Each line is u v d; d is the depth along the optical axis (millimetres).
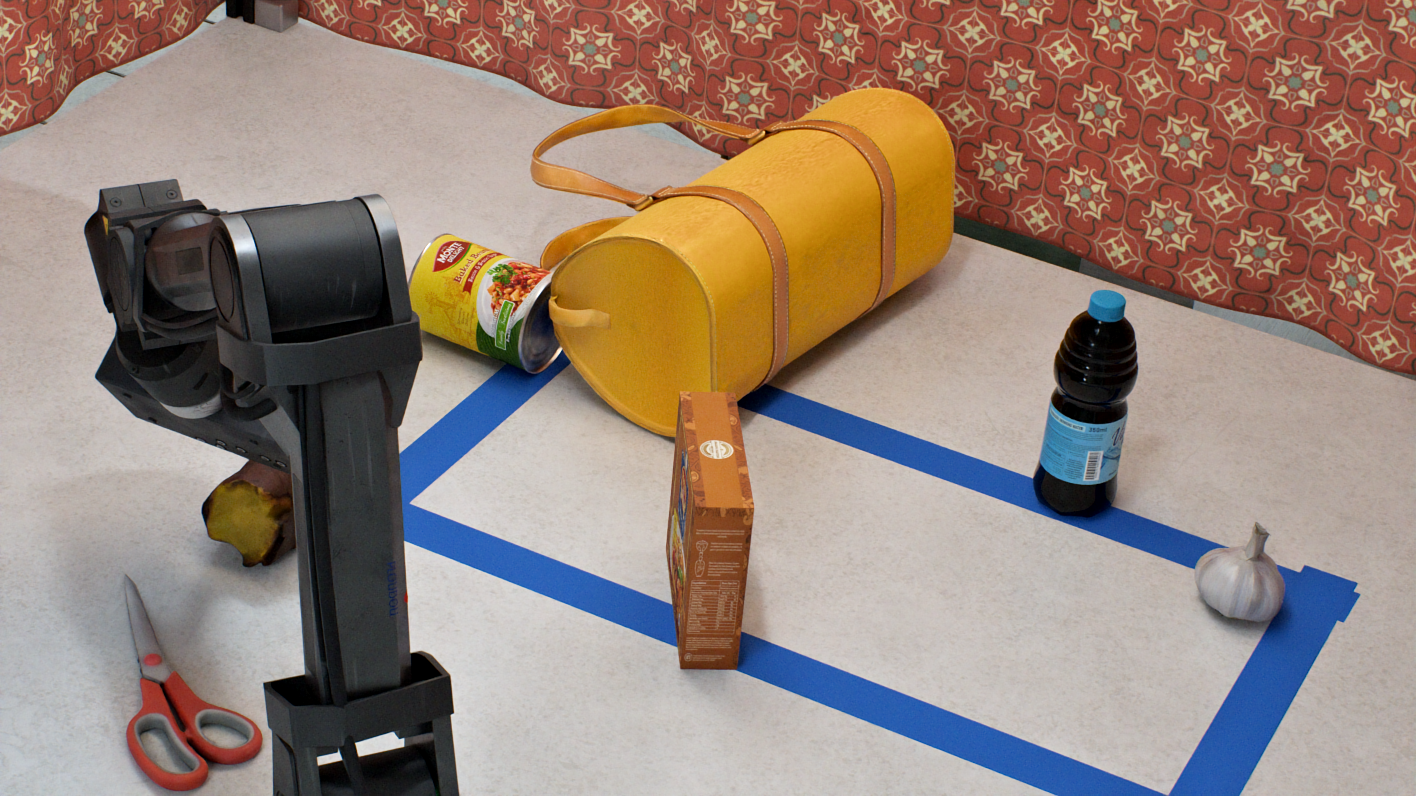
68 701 1788
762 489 2035
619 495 2016
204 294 1617
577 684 1838
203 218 1626
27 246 2237
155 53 4291
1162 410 2160
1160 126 2248
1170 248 2290
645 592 1925
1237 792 1797
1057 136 2310
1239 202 2241
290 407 1380
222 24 2580
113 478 1988
